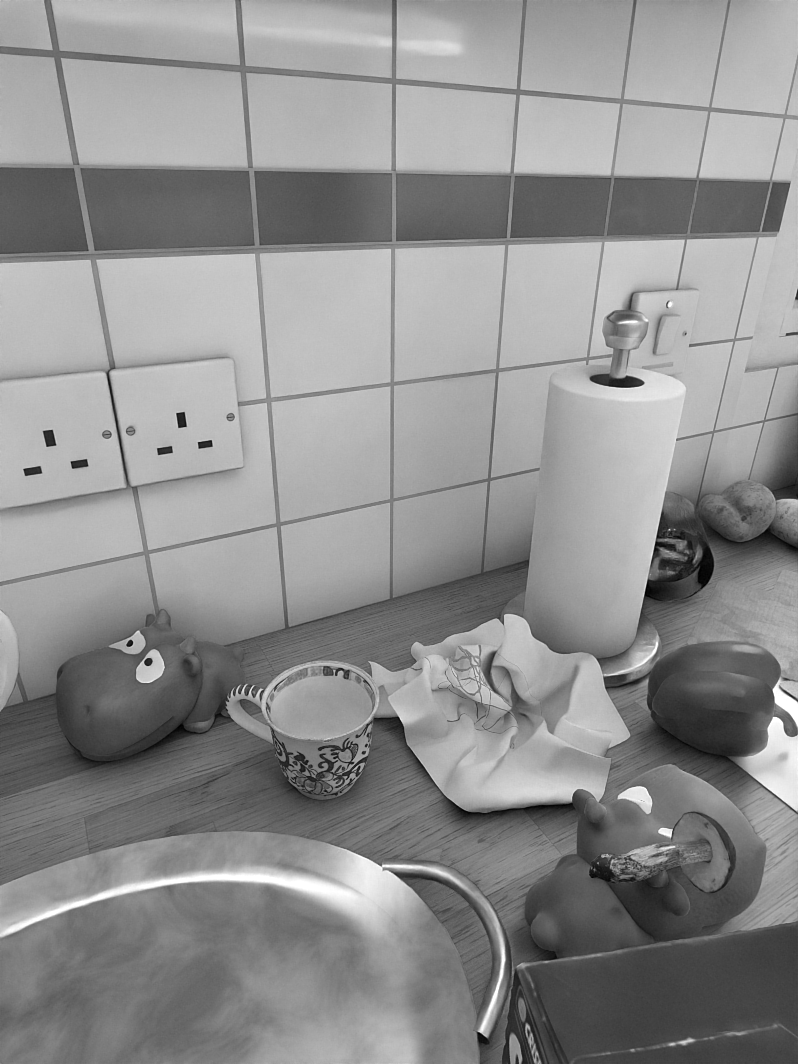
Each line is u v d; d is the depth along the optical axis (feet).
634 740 1.674
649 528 1.745
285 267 1.623
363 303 1.754
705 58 1.944
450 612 2.158
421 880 1.332
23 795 1.497
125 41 1.302
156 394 1.570
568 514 1.731
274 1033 1.074
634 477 1.643
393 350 1.851
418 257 1.775
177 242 1.485
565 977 0.500
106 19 1.275
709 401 2.578
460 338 1.937
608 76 1.821
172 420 1.612
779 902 1.299
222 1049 1.053
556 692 1.718
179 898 1.274
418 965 1.156
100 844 1.391
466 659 1.712
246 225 1.538
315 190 1.578
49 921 1.230
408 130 1.628
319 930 1.224
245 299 1.609
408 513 2.106
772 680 1.571
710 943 0.522
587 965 0.507
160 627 1.666
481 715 1.695
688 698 1.547
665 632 2.078
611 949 1.111
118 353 1.525
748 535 2.526
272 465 1.819
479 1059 1.002
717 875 1.044
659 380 1.705
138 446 1.599
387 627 2.081
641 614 2.092
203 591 1.875
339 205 1.619
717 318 2.412
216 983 1.140
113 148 1.363
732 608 2.187
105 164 1.368
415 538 2.161
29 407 1.455
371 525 2.057
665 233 2.132
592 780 1.538
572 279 2.039
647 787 1.269
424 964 1.152
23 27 1.223
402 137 1.628
